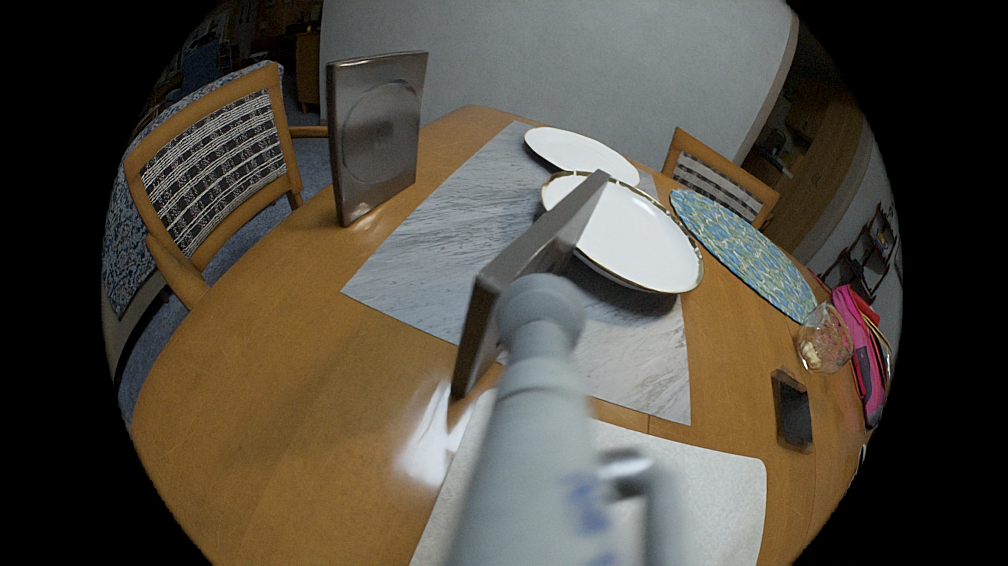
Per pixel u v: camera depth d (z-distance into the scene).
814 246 1.311
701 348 0.326
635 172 0.601
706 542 0.166
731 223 0.641
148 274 0.620
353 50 1.558
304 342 0.227
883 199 0.694
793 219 1.688
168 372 0.155
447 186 0.423
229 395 0.173
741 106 1.089
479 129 0.608
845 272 1.253
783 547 0.138
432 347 0.257
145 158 0.237
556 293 0.099
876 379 0.297
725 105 1.132
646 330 0.324
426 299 0.287
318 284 0.268
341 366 0.223
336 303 0.260
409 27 1.381
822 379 0.347
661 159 1.496
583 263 0.375
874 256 0.954
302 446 0.173
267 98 0.524
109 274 0.346
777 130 2.205
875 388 0.287
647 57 1.148
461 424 0.218
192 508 0.092
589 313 0.321
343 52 1.580
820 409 0.296
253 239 1.174
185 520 0.075
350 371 0.223
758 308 0.425
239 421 0.164
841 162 1.073
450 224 0.367
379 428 0.200
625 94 1.332
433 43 1.433
